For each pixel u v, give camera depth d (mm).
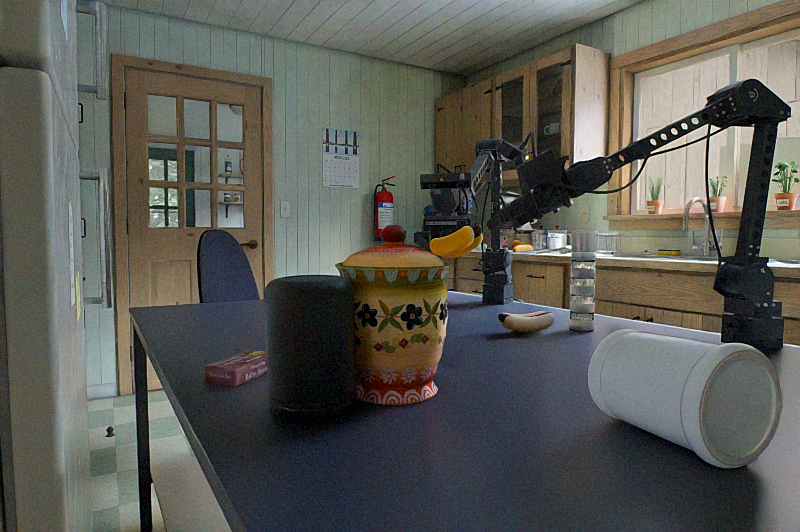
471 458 544
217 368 799
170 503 1449
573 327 1275
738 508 440
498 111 3500
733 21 2461
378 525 416
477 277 3327
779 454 549
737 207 2608
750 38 2489
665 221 2807
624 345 615
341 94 3769
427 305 706
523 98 3289
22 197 555
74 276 907
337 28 3332
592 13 3070
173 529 1320
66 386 665
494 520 424
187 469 1664
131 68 3060
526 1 2923
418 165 4149
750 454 514
